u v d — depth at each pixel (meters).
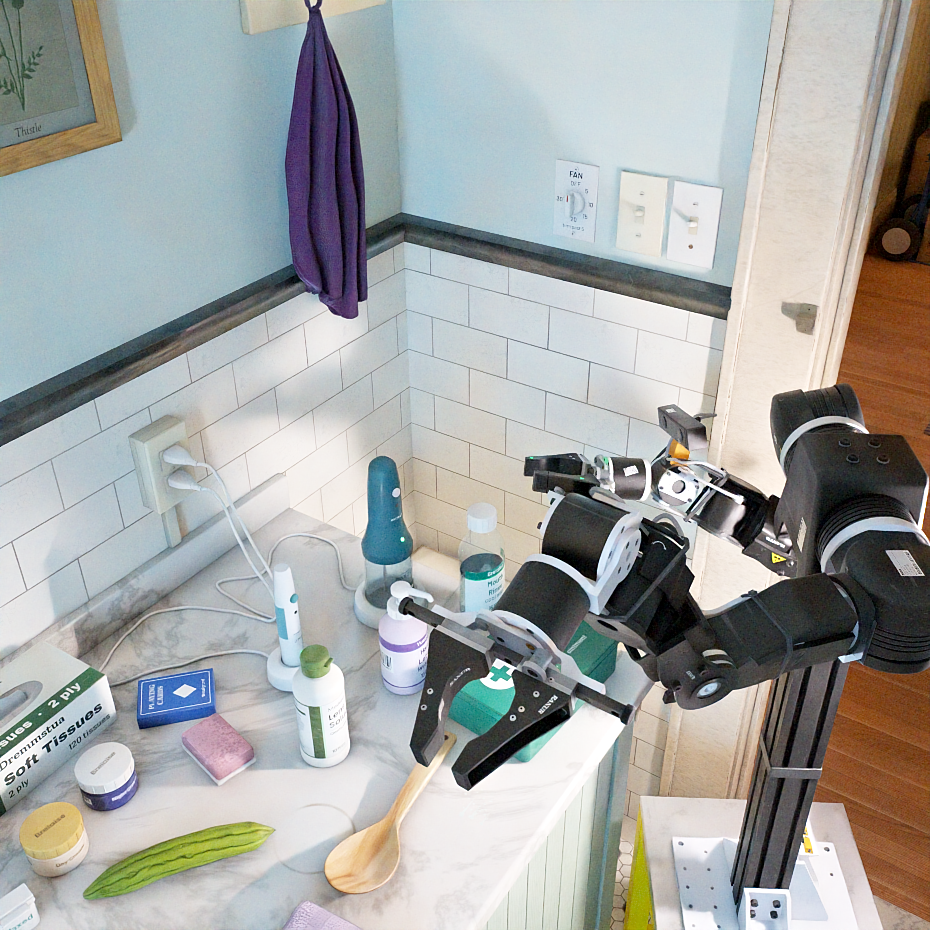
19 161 1.067
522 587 0.687
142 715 1.228
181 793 1.154
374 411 1.775
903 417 3.524
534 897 1.266
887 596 0.897
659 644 0.817
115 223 1.217
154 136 1.226
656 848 1.537
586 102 1.410
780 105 1.249
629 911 1.731
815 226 1.292
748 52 1.259
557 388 1.655
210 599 1.435
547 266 1.542
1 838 1.107
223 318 1.378
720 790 1.864
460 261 1.648
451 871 1.067
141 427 1.333
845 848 1.536
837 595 0.907
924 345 3.985
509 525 1.865
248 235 1.408
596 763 1.210
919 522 1.022
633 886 1.692
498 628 0.675
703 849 1.524
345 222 1.441
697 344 1.473
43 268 1.154
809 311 1.347
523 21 1.408
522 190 1.534
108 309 1.246
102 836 1.107
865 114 1.216
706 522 1.346
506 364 1.693
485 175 1.559
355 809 1.134
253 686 1.293
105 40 1.133
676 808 1.598
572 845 1.340
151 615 1.408
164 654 1.343
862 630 0.899
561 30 1.383
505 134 1.506
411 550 1.351
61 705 1.168
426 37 1.506
